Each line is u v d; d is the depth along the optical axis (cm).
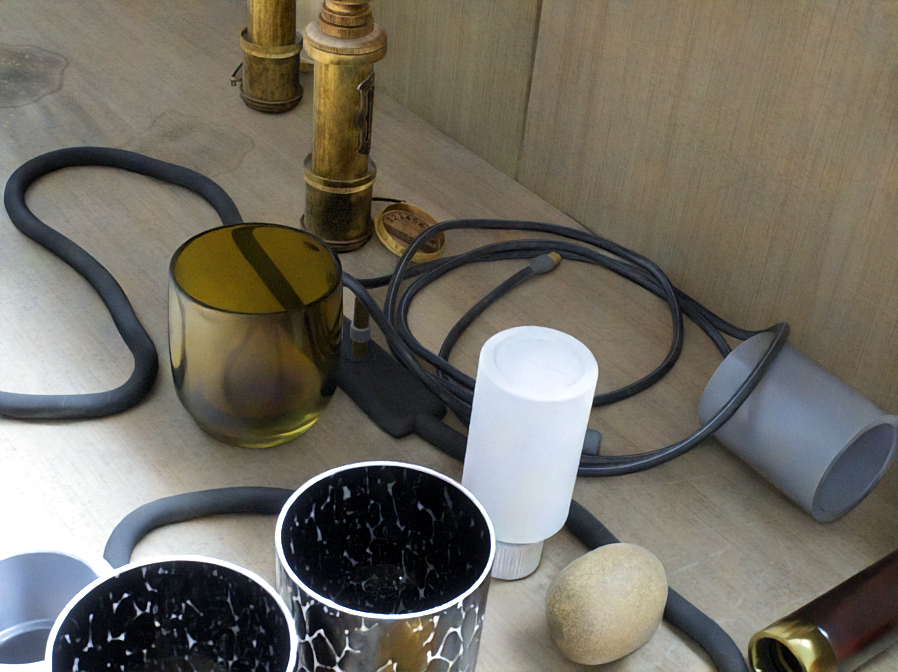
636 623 49.4
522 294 73.1
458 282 73.5
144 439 60.3
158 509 55.2
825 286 67.1
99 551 54.4
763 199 68.6
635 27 72.1
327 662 41.4
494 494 51.3
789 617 50.8
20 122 84.2
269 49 85.3
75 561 44.5
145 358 63.4
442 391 61.5
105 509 56.4
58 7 99.6
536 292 73.4
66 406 60.3
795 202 67.0
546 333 51.1
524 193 82.6
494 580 55.1
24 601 45.6
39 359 64.4
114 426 60.9
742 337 68.7
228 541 55.5
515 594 54.5
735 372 60.0
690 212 73.1
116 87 89.5
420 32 87.9
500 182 83.5
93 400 60.6
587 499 59.7
